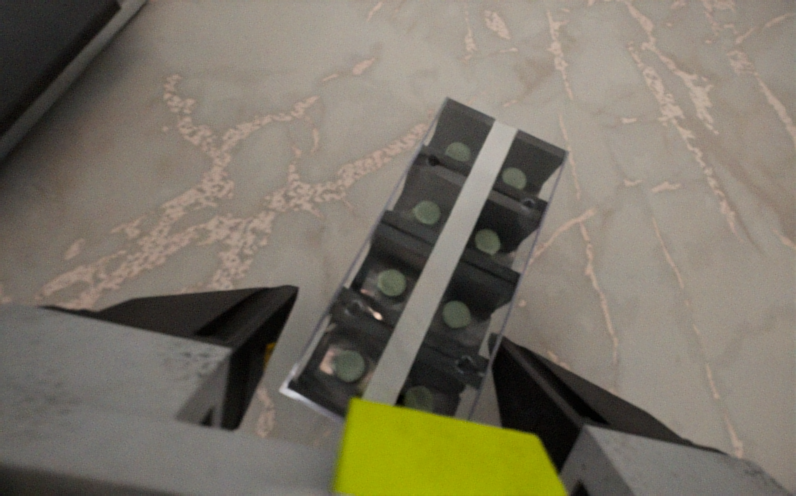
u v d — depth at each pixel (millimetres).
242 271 153
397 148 182
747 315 168
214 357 65
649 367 156
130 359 59
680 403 152
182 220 159
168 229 157
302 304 151
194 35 195
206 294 99
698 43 230
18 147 163
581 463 73
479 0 225
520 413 101
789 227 188
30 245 149
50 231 152
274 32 201
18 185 157
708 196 190
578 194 183
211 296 98
